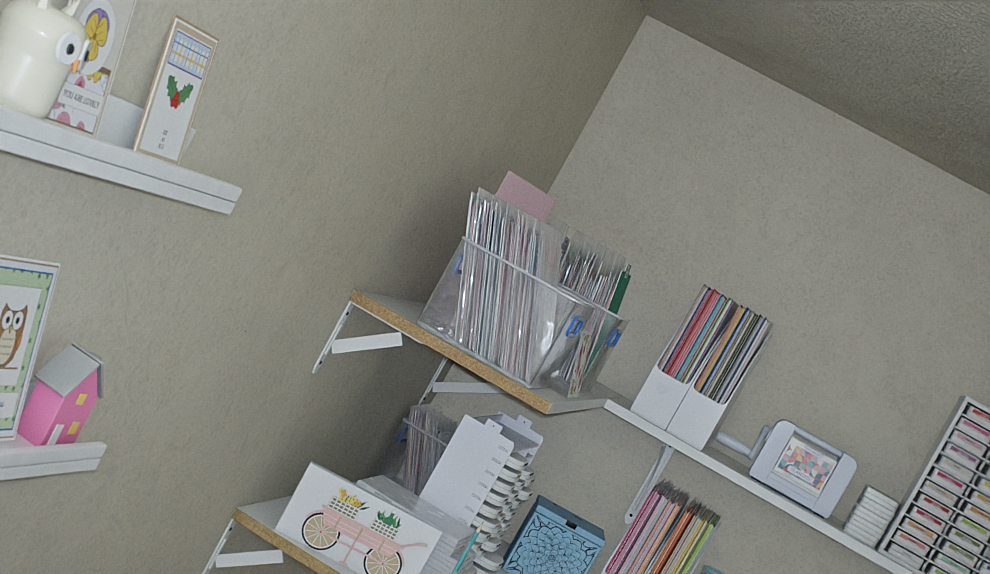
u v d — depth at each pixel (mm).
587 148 3170
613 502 3119
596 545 2879
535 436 2765
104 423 1708
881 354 3022
